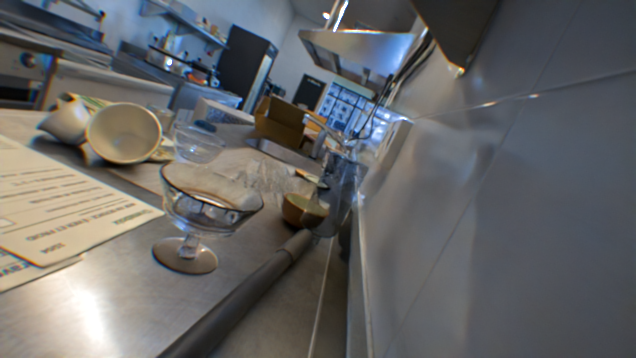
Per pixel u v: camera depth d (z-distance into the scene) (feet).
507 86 0.740
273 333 1.200
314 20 24.071
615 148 0.364
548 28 0.673
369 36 5.022
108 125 2.056
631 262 0.289
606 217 0.334
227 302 1.099
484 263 0.507
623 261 0.296
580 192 0.384
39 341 0.803
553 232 0.396
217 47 14.856
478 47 1.122
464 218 0.645
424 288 0.674
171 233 1.536
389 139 1.974
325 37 5.086
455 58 1.170
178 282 1.233
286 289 1.519
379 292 0.957
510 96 0.700
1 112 1.972
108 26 9.465
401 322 0.707
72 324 0.884
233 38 16.241
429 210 0.864
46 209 1.281
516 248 0.449
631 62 0.401
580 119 0.444
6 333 0.787
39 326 0.839
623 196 0.327
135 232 1.415
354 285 1.087
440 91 1.442
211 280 1.334
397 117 2.618
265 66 18.042
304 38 5.118
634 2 0.447
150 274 1.207
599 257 0.321
